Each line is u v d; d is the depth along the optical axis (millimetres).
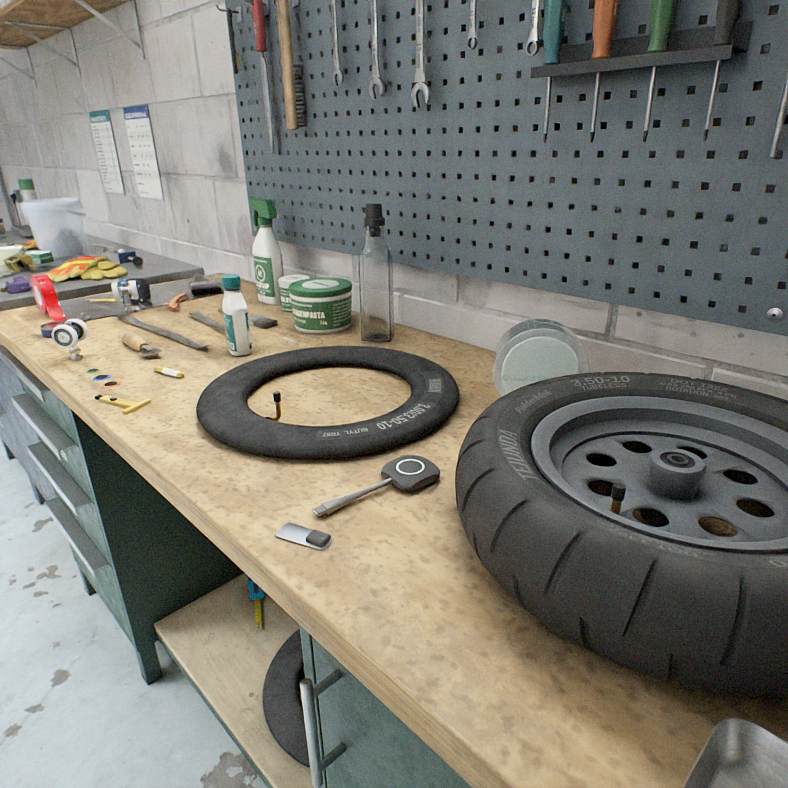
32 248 2277
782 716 404
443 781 488
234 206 1651
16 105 2878
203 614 1423
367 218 1074
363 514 630
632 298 860
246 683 1239
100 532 1282
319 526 612
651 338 880
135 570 1326
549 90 826
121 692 1428
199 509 649
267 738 1124
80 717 1368
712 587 383
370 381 977
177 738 1315
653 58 700
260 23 1253
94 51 2027
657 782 364
